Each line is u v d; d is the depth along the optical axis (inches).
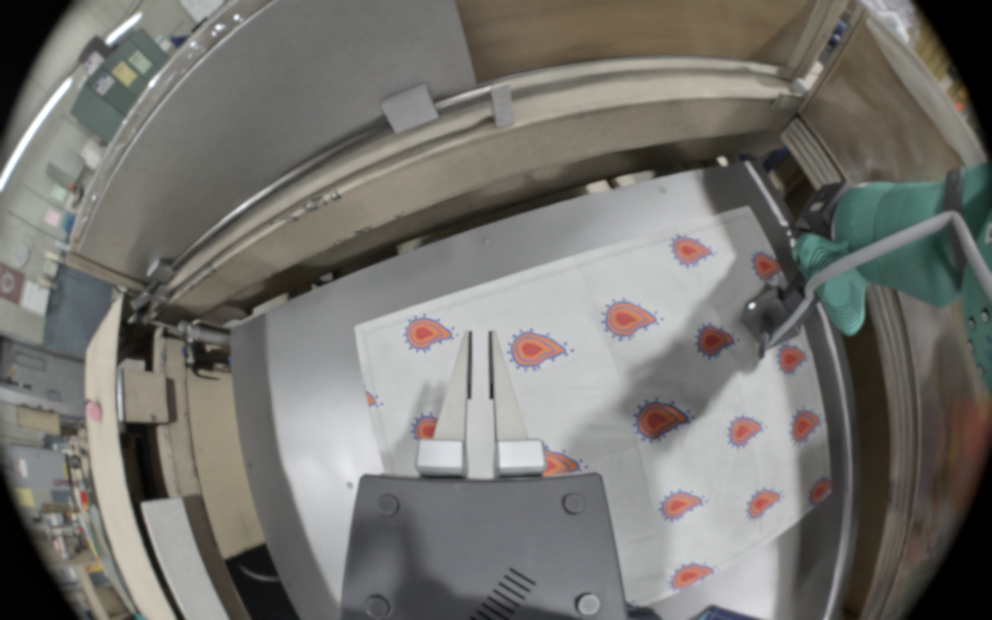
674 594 6.51
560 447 8.95
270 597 14.71
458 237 11.51
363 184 7.76
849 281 4.45
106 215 3.73
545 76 7.73
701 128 8.34
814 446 6.78
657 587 6.77
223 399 12.26
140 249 5.74
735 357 8.59
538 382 9.62
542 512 2.68
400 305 11.15
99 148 60.90
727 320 8.98
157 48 39.44
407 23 4.18
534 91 7.57
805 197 12.57
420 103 5.96
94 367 6.65
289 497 9.75
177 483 7.21
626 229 10.53
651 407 8.78
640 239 10.31
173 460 7.57
